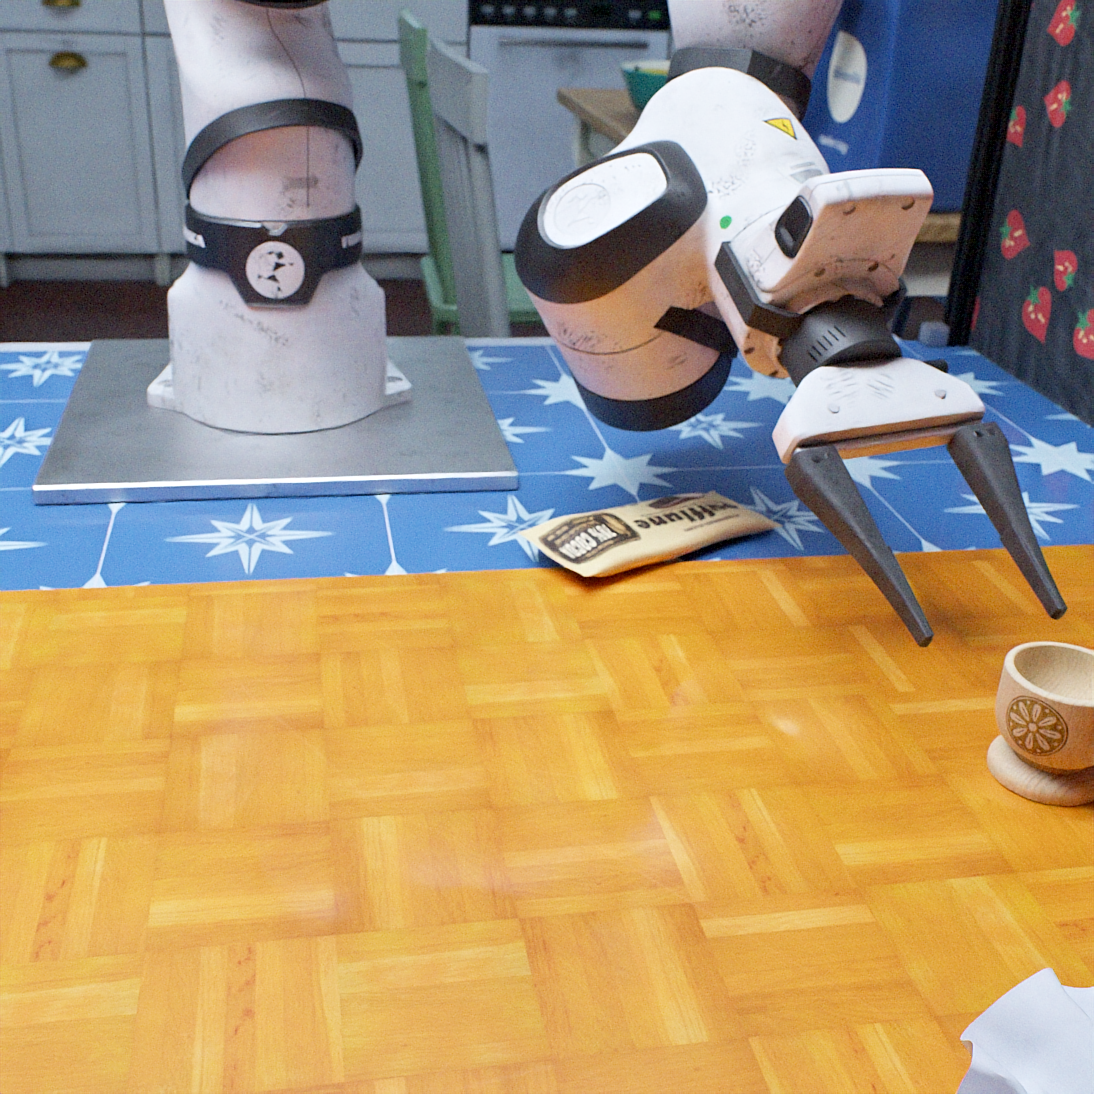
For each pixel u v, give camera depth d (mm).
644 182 704
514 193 4004
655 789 572
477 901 502
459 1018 449
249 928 484
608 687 645
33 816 537
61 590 709
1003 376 1128
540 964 474
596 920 496
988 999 468
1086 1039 431
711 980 471
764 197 690
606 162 718
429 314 3795
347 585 728
